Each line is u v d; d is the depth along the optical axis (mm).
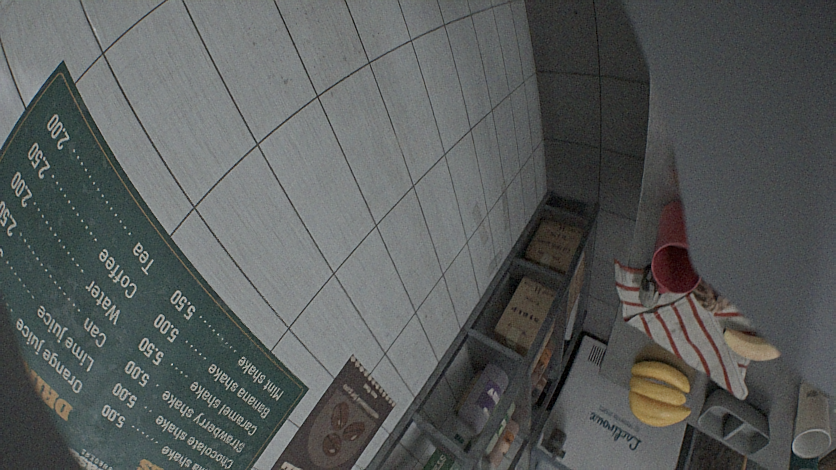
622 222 1224
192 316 434
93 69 170
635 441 1382
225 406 527
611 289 1541
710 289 288
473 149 886
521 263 1236
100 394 307
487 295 1204
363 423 887
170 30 244
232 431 552
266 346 573
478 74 790
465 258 1037
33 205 151
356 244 675
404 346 927
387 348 869
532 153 1208
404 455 1143
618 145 998
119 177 270
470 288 1125
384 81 578
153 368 390
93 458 296
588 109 995
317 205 569
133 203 302
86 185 227
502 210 1140
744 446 371
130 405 360
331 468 835
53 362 222
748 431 372
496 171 1024
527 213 1334
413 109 664
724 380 386
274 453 658
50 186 172
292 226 542
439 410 1244
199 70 311
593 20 716
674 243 285
